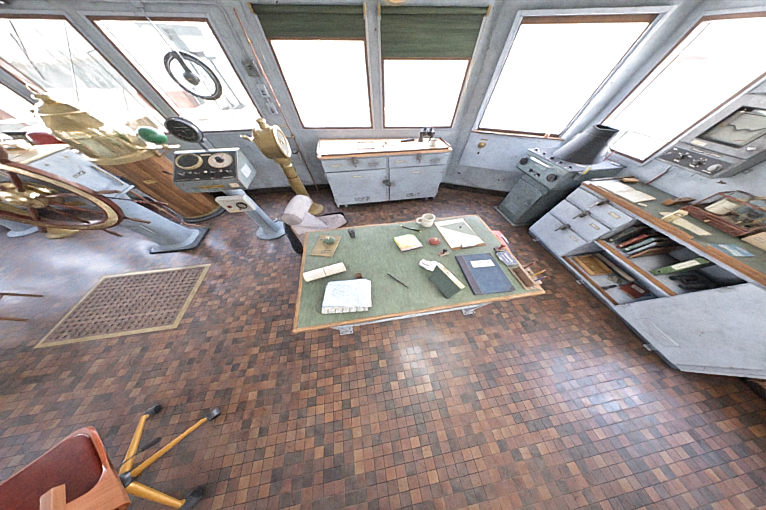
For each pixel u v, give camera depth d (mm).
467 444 1091
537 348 1439
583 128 1912
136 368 1340
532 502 953
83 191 1242
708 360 1150
